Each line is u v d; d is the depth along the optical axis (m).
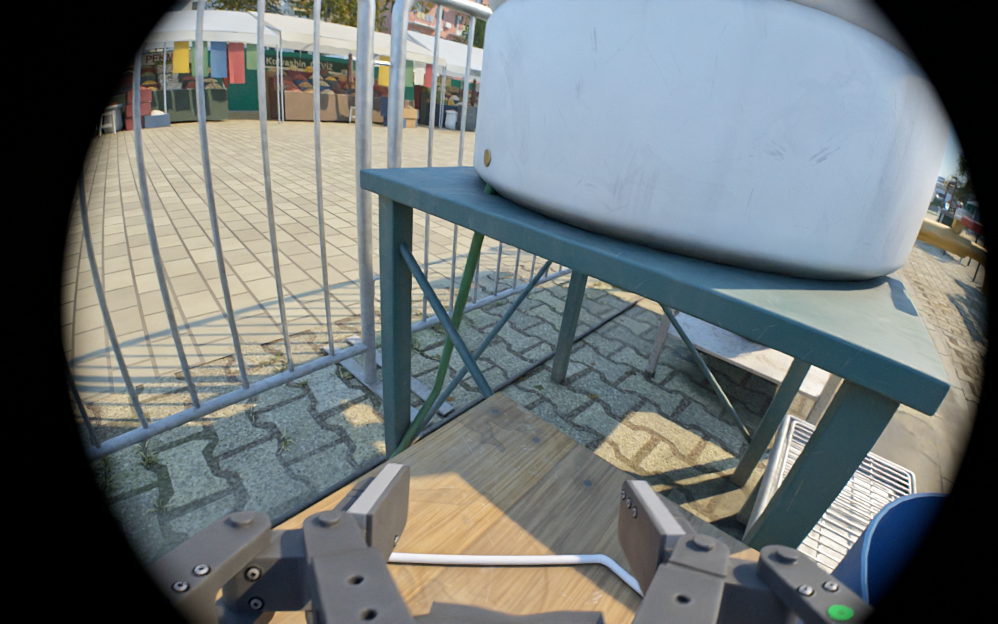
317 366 1.057
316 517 0.088
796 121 0.310
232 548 0.071
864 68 0.284
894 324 0.316
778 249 0.357
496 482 0.335
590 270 0.390
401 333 0.711
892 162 0.324
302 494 0.865
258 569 0.076
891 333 0.296
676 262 0.377
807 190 0.333
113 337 0.650
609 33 0.340
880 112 0.301
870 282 0.432
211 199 0.720
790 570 0.077
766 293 0.335
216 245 0.760
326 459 0.963
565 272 1.962
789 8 0.279
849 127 0.307
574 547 0.290
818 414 1.152
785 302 0.322
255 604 0.075
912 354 0.264
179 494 0.789
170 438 0.916
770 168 0.329
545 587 0.260
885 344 0.274
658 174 0.359
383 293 0.680
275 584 0.078
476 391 1.289
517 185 0.460
